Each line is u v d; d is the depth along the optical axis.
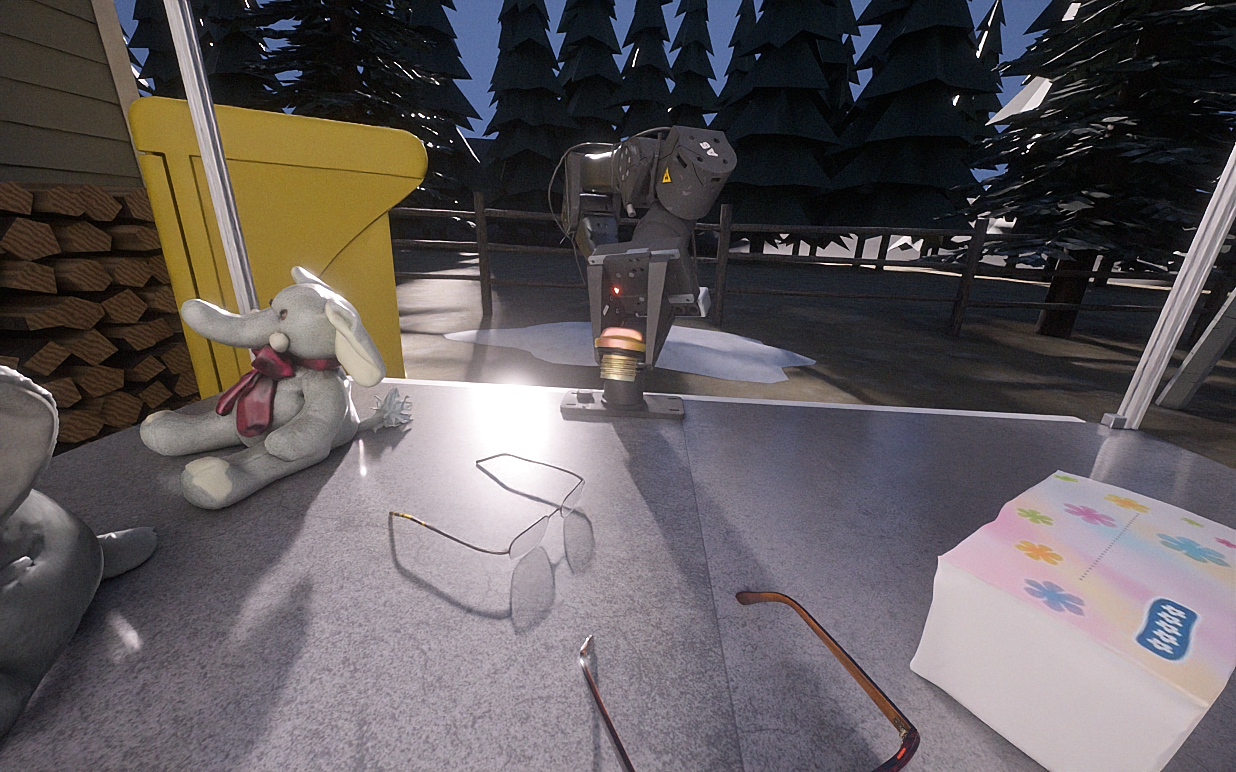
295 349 0.486
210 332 0.446
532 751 0.239
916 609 0.341
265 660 0.282
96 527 0.394
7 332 1.523
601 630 0.313
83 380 1.522
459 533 0.404
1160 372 0.663
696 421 0.660
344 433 0.535
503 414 0.658
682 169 0.423
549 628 0.313
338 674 0.276
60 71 1.828
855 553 0.398
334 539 0.390
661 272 0.413
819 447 0.594
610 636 0.308
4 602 0.241
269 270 1.346
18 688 0.236
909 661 0.299
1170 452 0.620
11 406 0.238
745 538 0.412
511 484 0.483
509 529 0.412
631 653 0.297
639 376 0.662
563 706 0.262
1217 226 0.596
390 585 0.344
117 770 0.224
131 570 0.348
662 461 0.543
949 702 0.273
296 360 0.498
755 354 3.761
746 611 0.333
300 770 0.227
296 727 0.246
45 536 0.267
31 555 0.260
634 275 0.444
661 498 0.468
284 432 0.439
